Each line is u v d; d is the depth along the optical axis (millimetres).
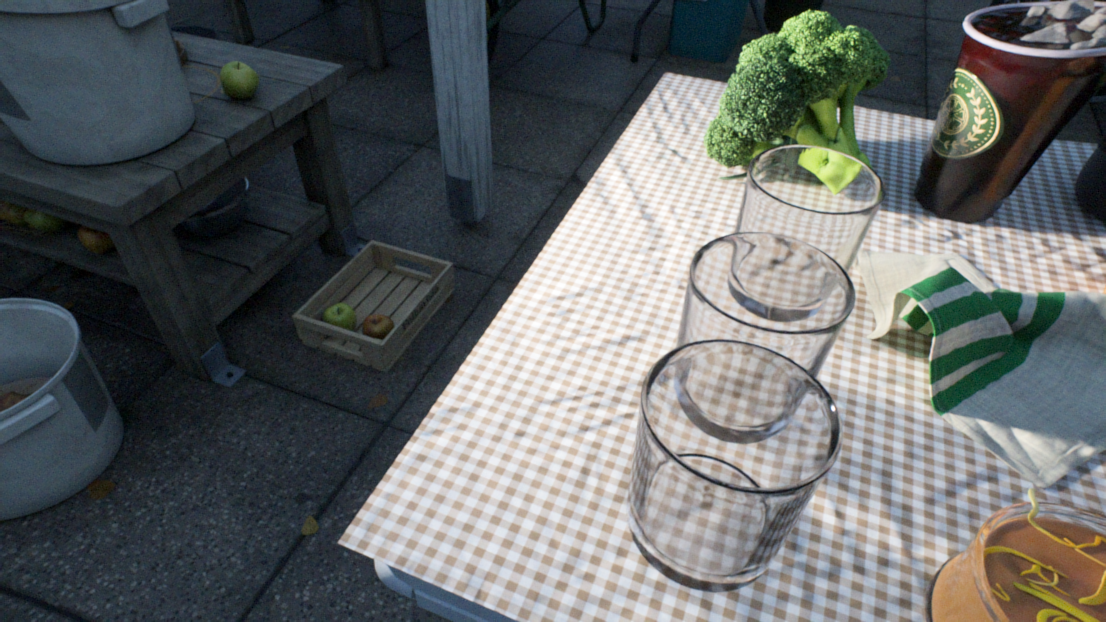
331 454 1243
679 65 2597
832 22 502
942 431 376
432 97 2354
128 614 1023
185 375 1380
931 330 427
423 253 1698
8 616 1028
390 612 1032
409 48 2673
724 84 712
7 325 1194
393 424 1298
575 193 1920
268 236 1475
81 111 1031
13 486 1083
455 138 1578
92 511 1149
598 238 506
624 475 351
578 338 425
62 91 1005
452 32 1405
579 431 371
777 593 306
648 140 620
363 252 1561
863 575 313
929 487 349
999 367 410
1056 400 393
